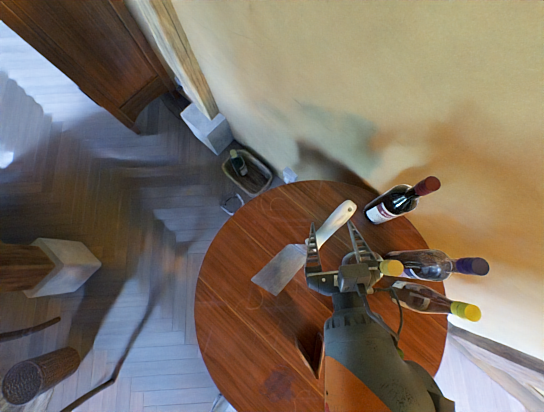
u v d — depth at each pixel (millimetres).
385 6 367
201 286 742
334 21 446
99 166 1624
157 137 1670
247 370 692
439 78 393
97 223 1542
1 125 1690
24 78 1772
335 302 391
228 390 682
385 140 598
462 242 705
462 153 472
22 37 927
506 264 641
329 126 724
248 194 1583
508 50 307
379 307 729
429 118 463
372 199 801
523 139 375
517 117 358
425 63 390
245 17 610
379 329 338
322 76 580
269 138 1166
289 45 577
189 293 1451
